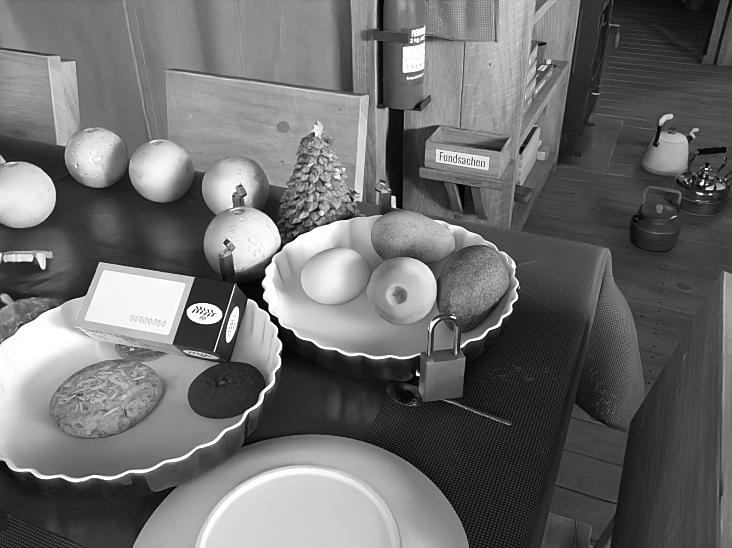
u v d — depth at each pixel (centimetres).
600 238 241.7
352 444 61.2
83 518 56.2
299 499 54.8
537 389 67.5
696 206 252.8
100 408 62.5
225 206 92.1
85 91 236.3
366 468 57.6
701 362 61.1
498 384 68.5
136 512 56.6
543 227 248.7
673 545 49.5
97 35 221.8
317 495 55.1
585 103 283.9
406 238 80.8
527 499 56.8
